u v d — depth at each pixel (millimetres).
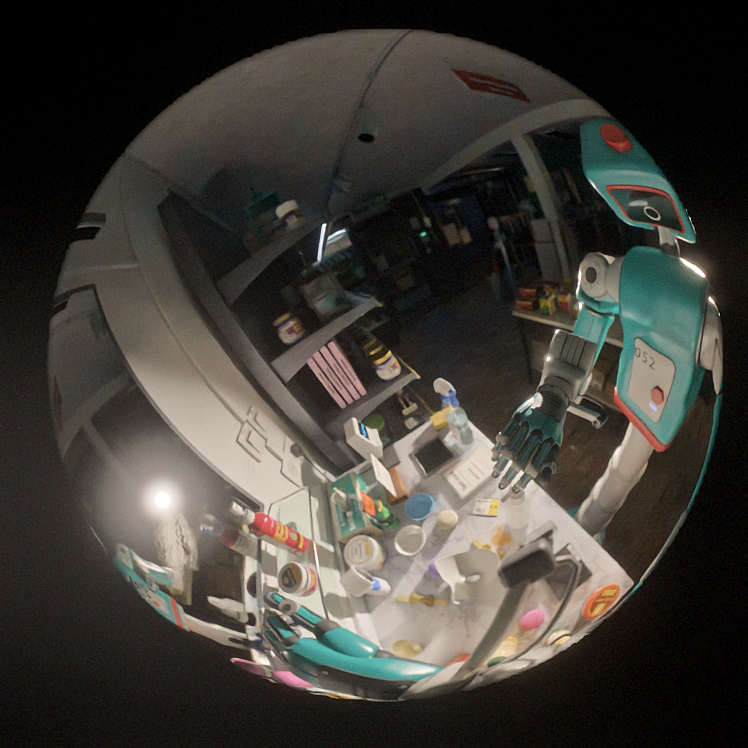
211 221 674
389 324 3719
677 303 91
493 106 908
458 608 285
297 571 244
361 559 437
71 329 79
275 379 658
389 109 855
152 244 367
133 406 198
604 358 1115
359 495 496
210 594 121
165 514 159
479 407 1922
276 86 326
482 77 400
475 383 2201
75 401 77
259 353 620
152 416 232
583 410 192
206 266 500
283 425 737
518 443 175
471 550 403
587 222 2810
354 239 3617
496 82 417
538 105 731
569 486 968
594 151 81
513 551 349
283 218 551
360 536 499
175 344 388
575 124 924
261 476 456
